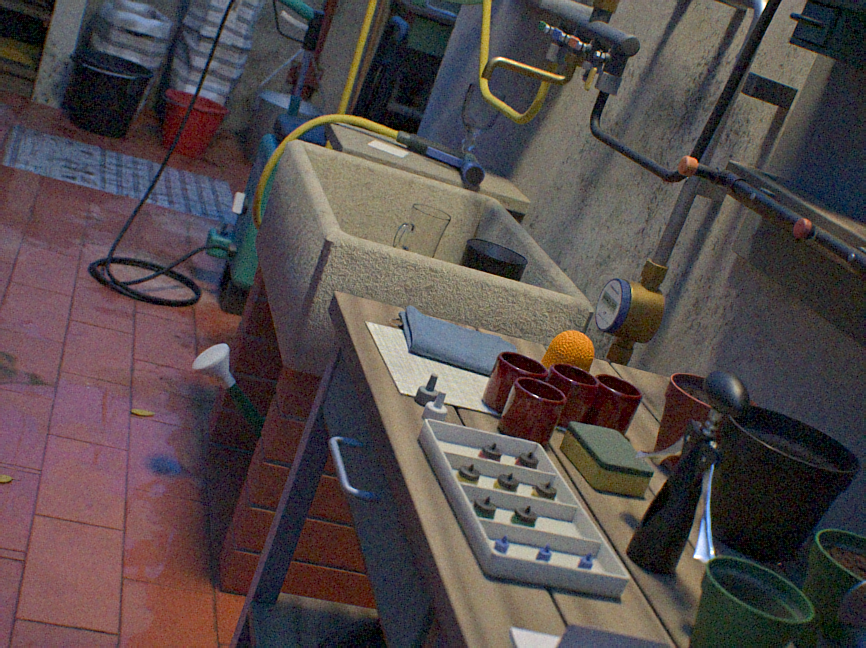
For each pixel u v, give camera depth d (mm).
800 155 1578
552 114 2478
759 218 1633
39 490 2052
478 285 1835
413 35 4879
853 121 1488
